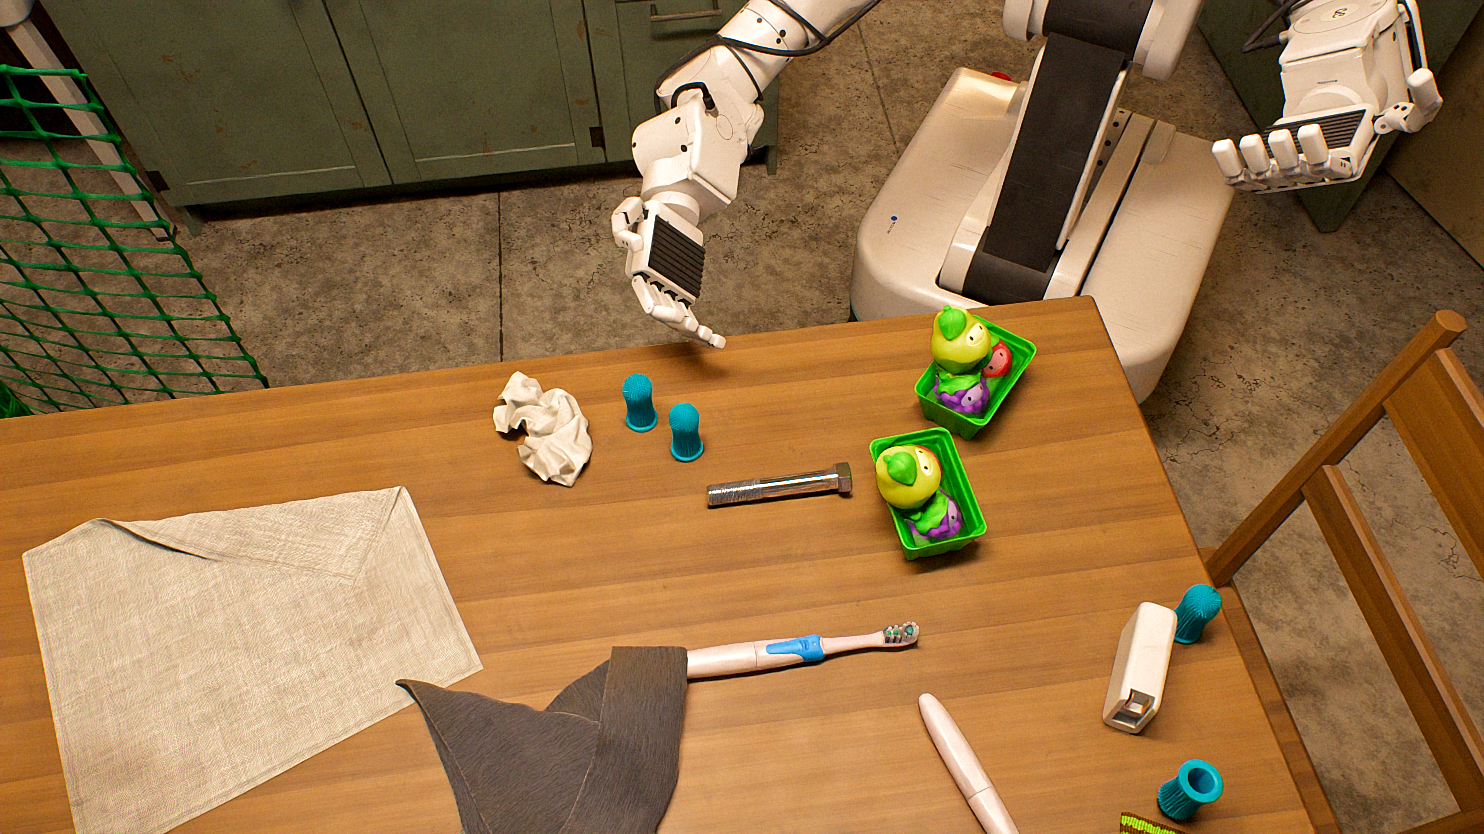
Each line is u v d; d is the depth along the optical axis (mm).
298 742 885
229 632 940
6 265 2202
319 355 2059
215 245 2223
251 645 932
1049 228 1514
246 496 1017
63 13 1781
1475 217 2092
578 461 1014
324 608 950
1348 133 841
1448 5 1769
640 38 1967
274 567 972
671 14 1887
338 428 1058
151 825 851
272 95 1967
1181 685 899
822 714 890
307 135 2049
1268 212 2219
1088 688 899
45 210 2287
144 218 2176
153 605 955
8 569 979
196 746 885
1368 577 1015
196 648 932
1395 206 2221
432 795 860
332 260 2194
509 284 2150
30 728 897
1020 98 1832
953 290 1641
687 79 1132
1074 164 1443
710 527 989
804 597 949
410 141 2091
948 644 922
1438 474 927
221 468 1035
